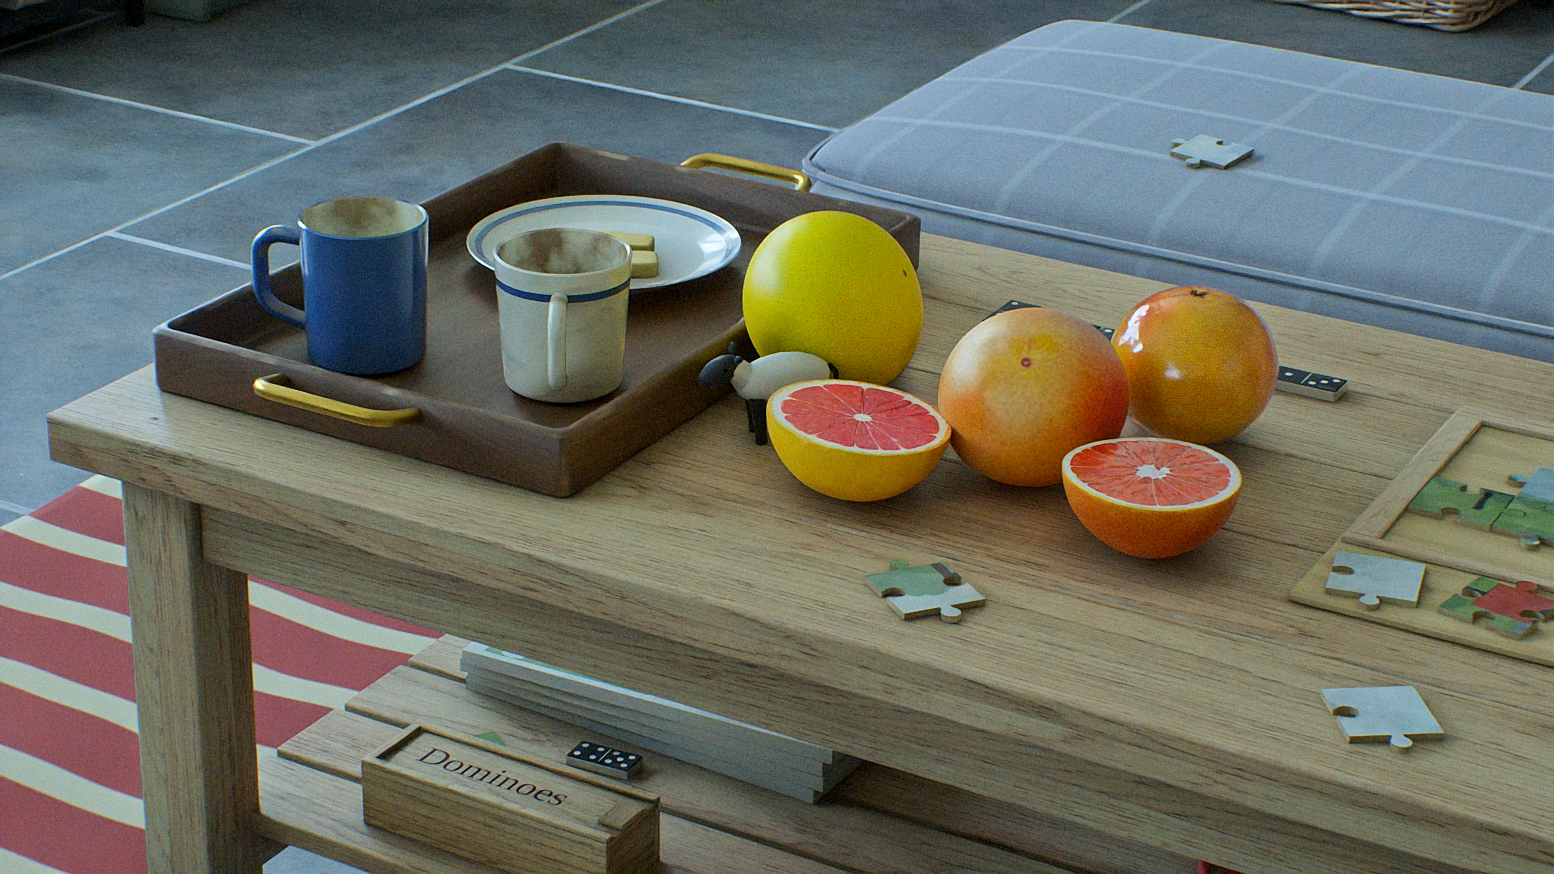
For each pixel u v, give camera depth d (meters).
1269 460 1.790
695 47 4.181
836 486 1.687
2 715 2.363
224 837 1.927
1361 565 1.636
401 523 1.691
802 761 1.969
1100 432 1.706
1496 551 1.667
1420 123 2.473
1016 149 2.382
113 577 2.590
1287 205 2.271
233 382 1.808
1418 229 2.226
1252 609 1.605
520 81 4.009
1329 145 2.403
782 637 1.582
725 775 2.008
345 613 2.542
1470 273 2.163
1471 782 1.440
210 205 3.514
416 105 3.897
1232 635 1.577
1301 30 4.343
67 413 1.809
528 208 2.101
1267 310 2.023
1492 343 2.130
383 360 1.850
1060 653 1.553
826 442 1.676
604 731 2.054
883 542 1.671
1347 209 2.262
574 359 1.807
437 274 2.026
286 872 2.171
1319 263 2.201
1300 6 4.466
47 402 2.959
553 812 1.872
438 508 1.697
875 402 1.738
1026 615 1.592
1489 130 2.456
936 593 1.603
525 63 4.087
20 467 2.814
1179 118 2.455
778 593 1.608
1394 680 1.534
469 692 2.106
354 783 1.985
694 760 2.018
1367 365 1.935
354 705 2.085
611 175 2.172
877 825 1.953
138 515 1.839
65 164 3.639
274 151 3.706
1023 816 1.968
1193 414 1.757
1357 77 2.601
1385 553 1.660
